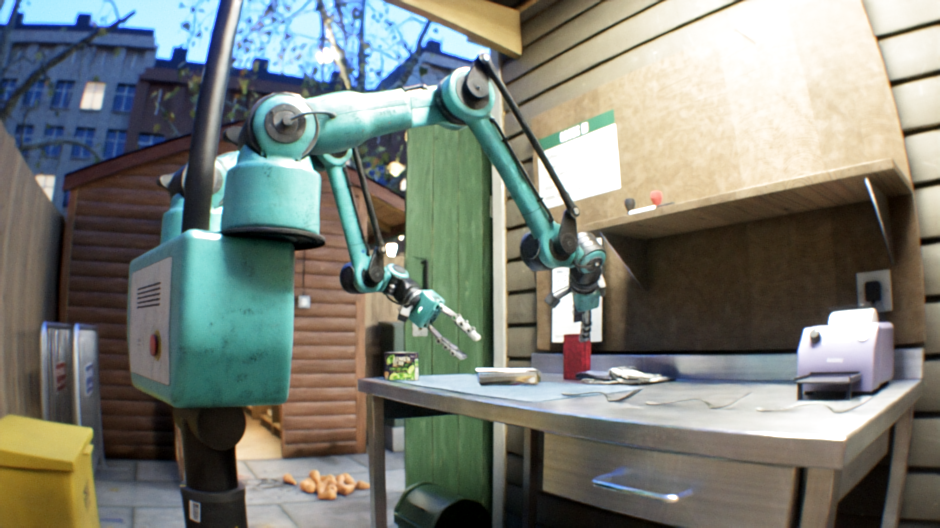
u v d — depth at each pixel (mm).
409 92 932
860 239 901
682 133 1326
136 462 3465
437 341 1350
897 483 720
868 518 837
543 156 969
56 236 3310
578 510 1623
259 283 739
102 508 2341
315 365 4424
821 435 449
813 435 456
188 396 686
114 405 3491
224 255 701
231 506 804
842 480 570
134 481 2974
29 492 1293
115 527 2121
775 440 493
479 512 1674
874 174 717
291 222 724
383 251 1304
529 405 880
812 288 1004
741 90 1158
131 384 3591
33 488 1305
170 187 1017
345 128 812
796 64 1014
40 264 2824
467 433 2125
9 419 1658
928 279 779
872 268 875
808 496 463
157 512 2478
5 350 2022
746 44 1132
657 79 1394
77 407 2179
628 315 1476
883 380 695
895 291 825
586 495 748
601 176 1584
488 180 2266
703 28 1281
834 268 957
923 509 714
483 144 968
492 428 2175
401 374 1379
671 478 624
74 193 3410
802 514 465
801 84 1009
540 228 1003
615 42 1575
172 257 699
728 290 1201
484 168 2263
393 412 1521
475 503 1669
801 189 858
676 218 1157
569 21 1776
